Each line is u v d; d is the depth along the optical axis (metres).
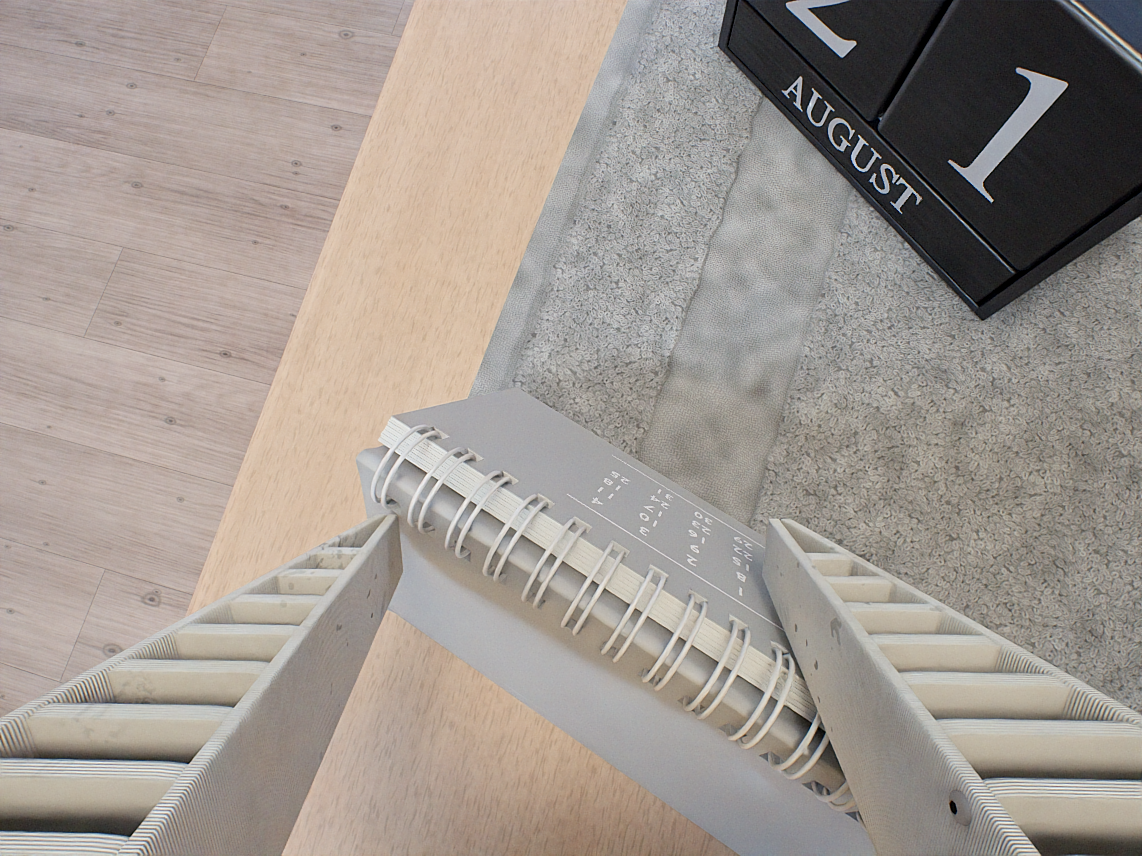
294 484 0.201
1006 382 0.190
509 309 0.205
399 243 0.218
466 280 0.213
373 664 0.188
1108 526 0.180
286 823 0.080
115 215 1.253
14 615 1.092
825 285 0.200
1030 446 0.186
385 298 0.213
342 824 0.179
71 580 1.099
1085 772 0.069
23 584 1.103
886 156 0.187
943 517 0.183
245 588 0.098
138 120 1.299
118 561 1.102
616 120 0.218
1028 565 0.179
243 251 1.218
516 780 0.179
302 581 0.102
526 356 0.201
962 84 0.153
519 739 0.181
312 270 1.201
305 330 0.213
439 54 0.233
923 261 0.200
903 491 0.185
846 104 0.188
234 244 1.223
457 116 0.227
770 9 0.190
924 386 0.191
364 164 0.225
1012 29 0.136
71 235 1.249
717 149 0.213
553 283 0.206
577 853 0.174
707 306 0.201
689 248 0.206
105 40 1.348
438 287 0.213
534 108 0.226
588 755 0.179
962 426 0.188
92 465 1.143
